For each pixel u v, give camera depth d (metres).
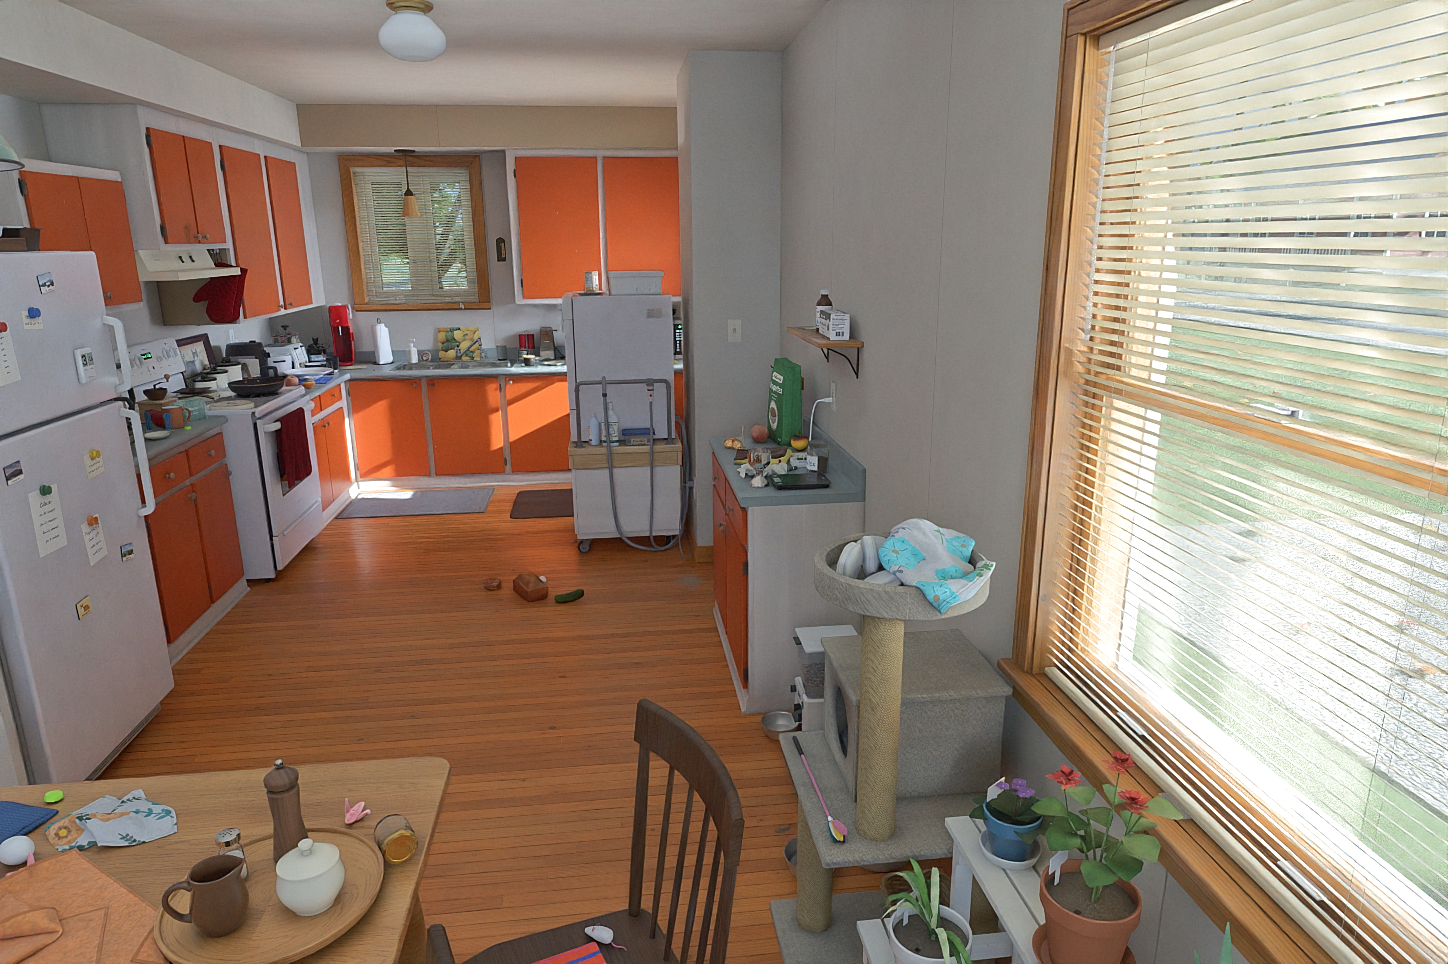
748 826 2.783
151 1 3.405
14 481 2.561
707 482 4.932
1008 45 1.985
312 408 5.182
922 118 2.534
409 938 1.754
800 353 4.291
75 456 2.862
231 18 3.675
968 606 1.747
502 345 6.866
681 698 3.559
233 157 5.099
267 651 3.997
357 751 3.210
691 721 3.390
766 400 4.855
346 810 1.585
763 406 4.862
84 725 2.851
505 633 4.159
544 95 5.729
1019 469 2.018
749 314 4.727
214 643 4.082
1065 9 1.698
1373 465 1.166
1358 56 1.104
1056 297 1.788
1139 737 1.711
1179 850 1.419
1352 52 1.132
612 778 3.037
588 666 3.832
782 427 3.939
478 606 4.466
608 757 3.160
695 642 4.050
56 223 3.604
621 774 3.059
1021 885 1.610
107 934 1.332
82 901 1.399
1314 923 1.243
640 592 4.625
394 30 3.382
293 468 4.794
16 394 2.592
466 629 4.205
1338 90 1.155
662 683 3.680
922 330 2.606
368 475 6.521
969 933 1.623
